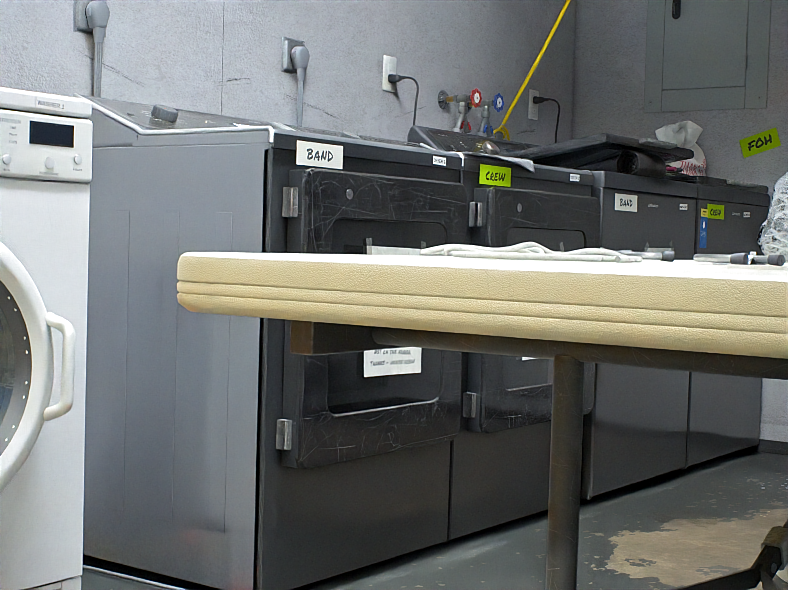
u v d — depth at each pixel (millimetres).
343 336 1076
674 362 941
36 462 2121
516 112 4879
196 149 2638
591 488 3671
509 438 3330
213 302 951
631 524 3466
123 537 2788
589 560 3051
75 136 2146
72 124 2140
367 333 1103
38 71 3053
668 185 3991
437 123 4446
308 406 2561
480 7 4634
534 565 2987
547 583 1009
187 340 2662
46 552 2148
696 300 727
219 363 2608
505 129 4622
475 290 814
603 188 3636
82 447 2200
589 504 3721
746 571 1033
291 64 3781
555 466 1001
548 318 785
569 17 5184
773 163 4756
